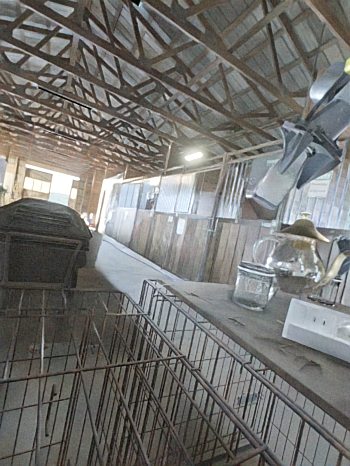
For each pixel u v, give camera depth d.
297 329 0.419
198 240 3.892
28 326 1.700
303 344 0.412
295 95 4.233
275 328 0.466
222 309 0.520
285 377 0.310
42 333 0.344
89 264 3.785
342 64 0.440
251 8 3.985
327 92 0.438
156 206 5.814
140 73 6.839
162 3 2.876
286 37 4.165
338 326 0.404
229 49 3.389
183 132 8.647
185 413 1.195
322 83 0.460
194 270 3.854
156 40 5.304
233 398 1.381
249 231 3.035
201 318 2.569
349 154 3.156
